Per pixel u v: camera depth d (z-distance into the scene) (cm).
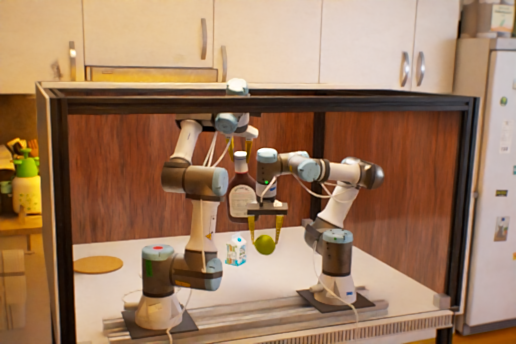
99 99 144.4
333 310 178.8
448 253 193.6
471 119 183.8
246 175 200.1
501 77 335.7
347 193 192.9
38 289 267.2
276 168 185.8
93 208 251.6
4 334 265.4
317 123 274.9
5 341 266.2
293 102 161.7
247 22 307.0
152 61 292.8
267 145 272.9
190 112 152.6
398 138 222.9
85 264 225.2
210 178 160.0
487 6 345.1
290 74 321.4
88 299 195.3
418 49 348.4
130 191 255.5
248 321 171.4
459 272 192.9
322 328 178.1
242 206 202.3
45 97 145.2
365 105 170.4
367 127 242.5
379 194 236.8
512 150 348.9
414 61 349.0
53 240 147.1
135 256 238.6
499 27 348.9
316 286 183.0
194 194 161.3
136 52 289.2
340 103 167.6
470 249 359.8
